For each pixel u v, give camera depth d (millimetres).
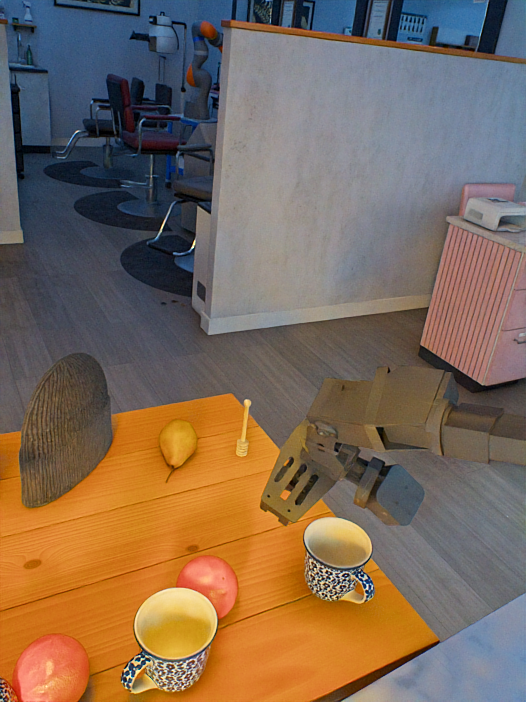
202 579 707
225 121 2754
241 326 3290
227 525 899
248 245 3099
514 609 800
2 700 558
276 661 709
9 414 2391
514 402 2897
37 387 847
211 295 3137
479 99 3376
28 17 6863
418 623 777
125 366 2825
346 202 3265
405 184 3398
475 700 679
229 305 3208
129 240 4519
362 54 2923
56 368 869
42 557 811
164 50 7186
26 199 5247
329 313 3544
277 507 592
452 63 3187
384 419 488
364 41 2887
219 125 2808
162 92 7507
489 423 454
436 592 1806
